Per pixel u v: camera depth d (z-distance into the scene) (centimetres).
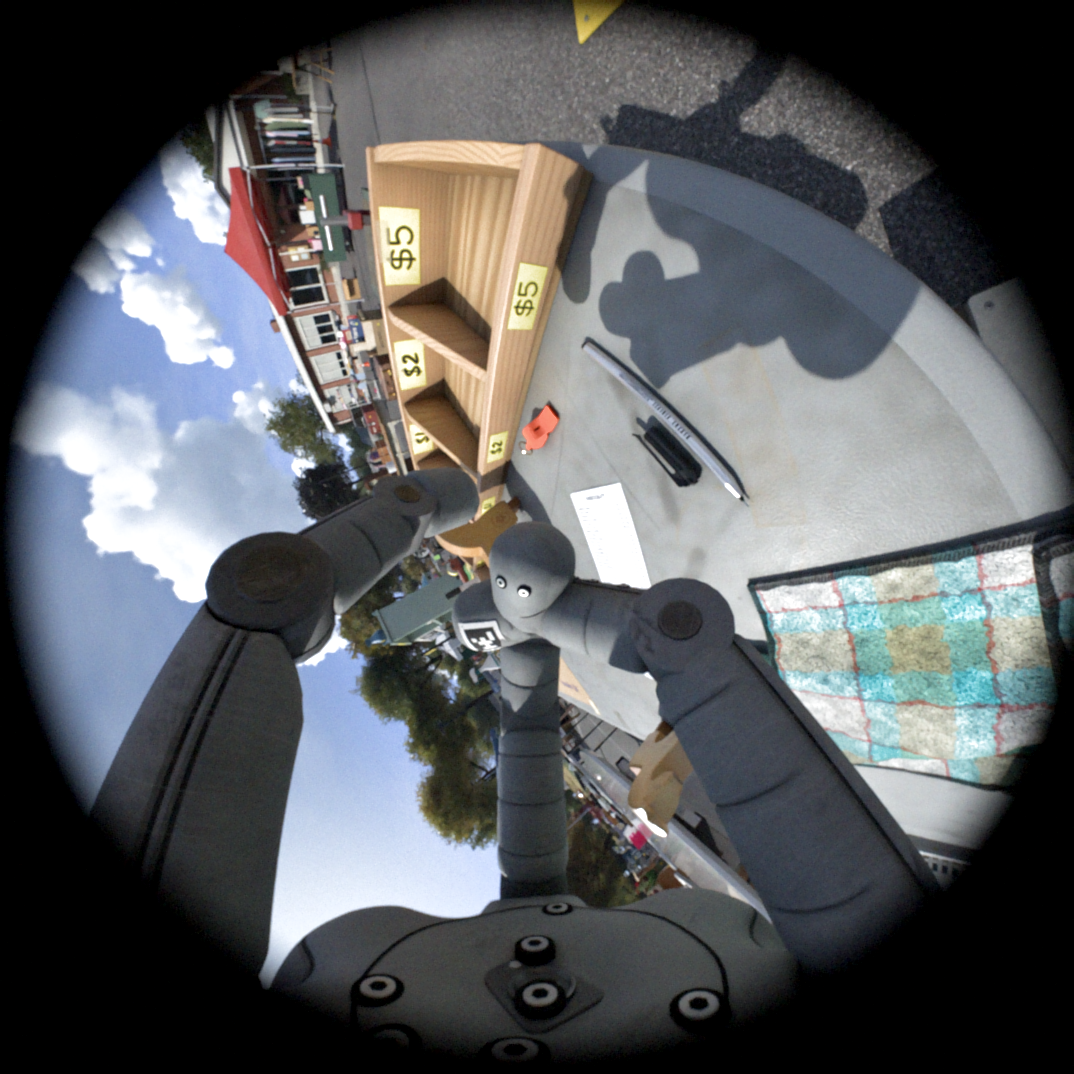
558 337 15.8
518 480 31.0
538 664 7.2
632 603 5.2
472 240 15.2
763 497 10.2
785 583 10.3
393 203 12.4
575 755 679.6
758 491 10.3
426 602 118.3
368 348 185.7
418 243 16.6
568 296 13.3
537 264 11.3
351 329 165.7
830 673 8.4
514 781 6.0
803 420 7.5
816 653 9.2
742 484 10.9
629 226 8.3
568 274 12.4
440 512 7.7
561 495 24.8
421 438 40.8
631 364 12.8
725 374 9.2
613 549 21.6
